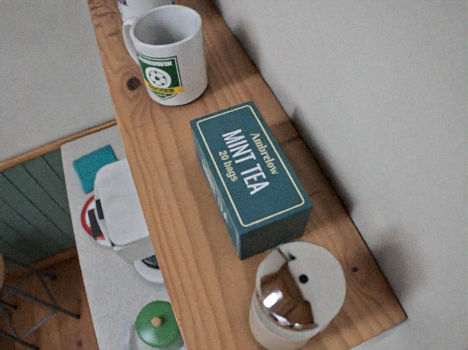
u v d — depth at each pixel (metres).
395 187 0.272
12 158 1.240
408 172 0.249
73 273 1.946
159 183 0.396
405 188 0.259
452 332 0.250
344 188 0.360
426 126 0.215
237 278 0.339
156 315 0.814
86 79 1.116
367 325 0.309
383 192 0.291
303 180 0.390
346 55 0.273
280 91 0.435
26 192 1.418
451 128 0.194
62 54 1.008
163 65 0.390
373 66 0.246
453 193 0.210
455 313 0.241
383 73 0.238
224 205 0.316
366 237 0.347
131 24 0.412
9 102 1.059
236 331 0.314
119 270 1.024
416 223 0.259
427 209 0.241
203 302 0.329
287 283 0.201
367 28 0.235
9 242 1.652
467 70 0.169
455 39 0.169
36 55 0.973
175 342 0.824
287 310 0.197
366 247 0.347
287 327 0.198
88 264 1.037
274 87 0.450
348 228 0.359
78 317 1.803
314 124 0.377
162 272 0.345
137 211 0.736
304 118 0.396
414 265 0.278
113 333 0.932
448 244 0.229
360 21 0.240
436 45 0.183
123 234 0.711
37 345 1.743
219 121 0.352
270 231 0.310
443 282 0.246
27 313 1.832
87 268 1.030
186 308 0.326
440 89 0.192
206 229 0.366
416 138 0.228
